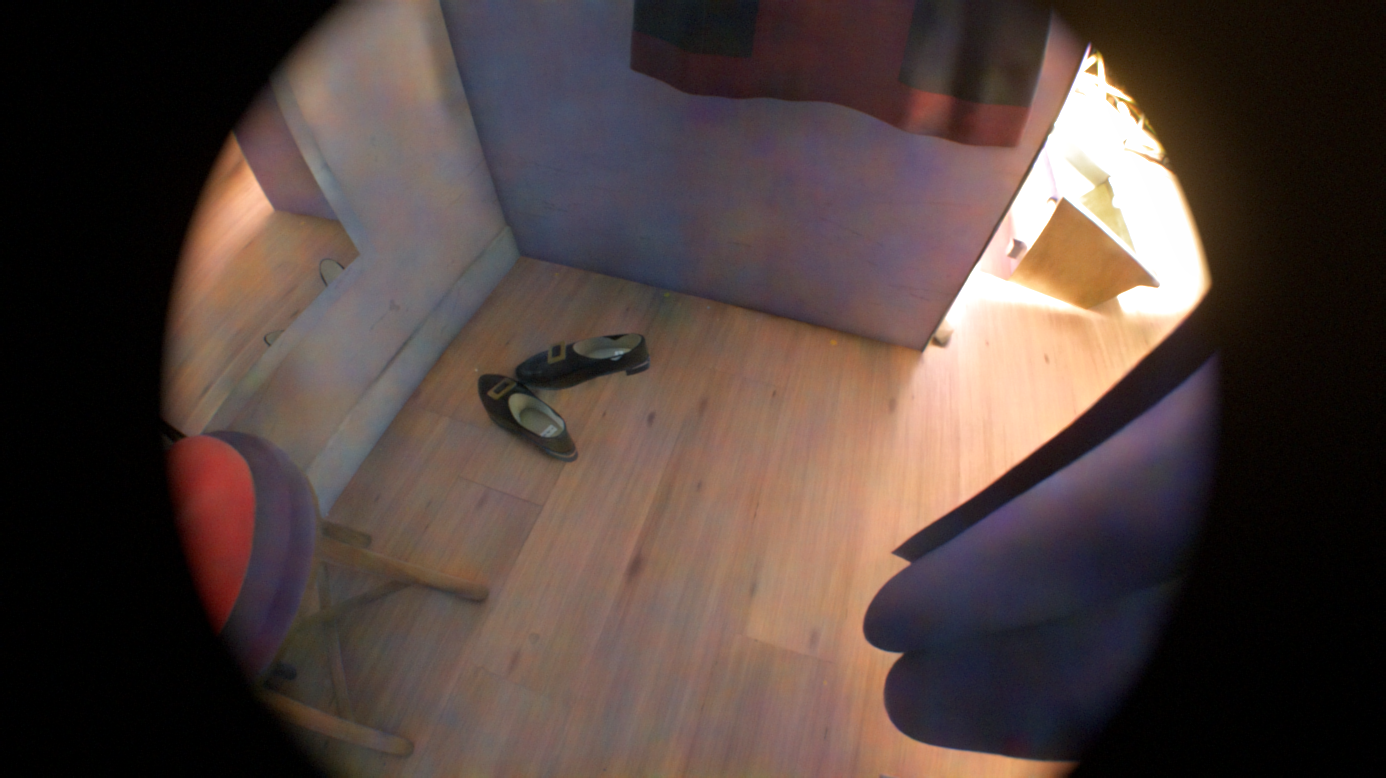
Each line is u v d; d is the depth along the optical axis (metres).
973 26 0.525
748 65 0.658
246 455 0.416
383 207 0.806
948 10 0.514
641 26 0.660
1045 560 0.258
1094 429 0.322
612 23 0.721
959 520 0.497
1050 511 0.273
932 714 0.390
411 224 0.884
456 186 0.973
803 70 0.629
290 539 0.378
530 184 1.054
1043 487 0.318
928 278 0.931
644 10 0.639
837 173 0.821
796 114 0.760
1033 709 0.254
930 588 0.407
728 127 0.815
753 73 0.667
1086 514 0.231
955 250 0.861
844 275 0.994
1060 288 1.190
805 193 0.872
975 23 0.521
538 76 0.833
